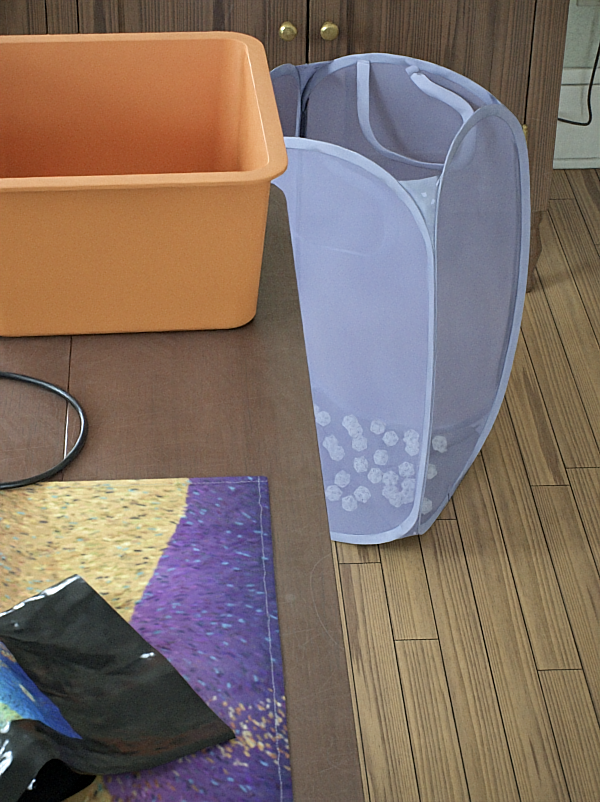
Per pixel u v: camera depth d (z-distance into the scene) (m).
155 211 1.497
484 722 2.296
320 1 2.849
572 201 3.432
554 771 2.229
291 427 1.458
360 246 2.308
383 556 2.561
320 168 2.293
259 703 1.199
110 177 1.474
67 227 1.498
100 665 1.219
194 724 1.175
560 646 2.414
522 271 2.614
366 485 2.492
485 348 2.548
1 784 1.078
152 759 1.137
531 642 2.419
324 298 2.362
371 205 2.281
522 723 2.295
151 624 1.261
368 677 2.359
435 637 2.424
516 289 2.626
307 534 1.346
